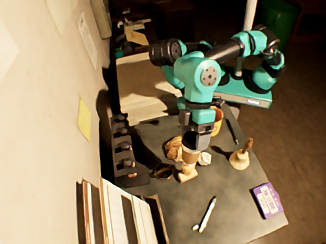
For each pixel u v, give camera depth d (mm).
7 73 263
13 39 287
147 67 1256
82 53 782
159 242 534
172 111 1211
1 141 226
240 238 535
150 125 864
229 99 1173
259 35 557
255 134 1866
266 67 1006
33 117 329
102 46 1379
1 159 217
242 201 613
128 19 2155
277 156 1680
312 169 1534
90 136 674
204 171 703
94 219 400
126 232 443
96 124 794
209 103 477
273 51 611
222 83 1165
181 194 657
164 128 846
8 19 271
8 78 265
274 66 919
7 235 182
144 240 432
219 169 701
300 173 1533
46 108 390
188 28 2458
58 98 465
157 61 736
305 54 2720
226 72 1162
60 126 445
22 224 218
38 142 329
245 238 532
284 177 1539
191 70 430
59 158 401
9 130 249
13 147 251
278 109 2038
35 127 330
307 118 1911
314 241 1139
